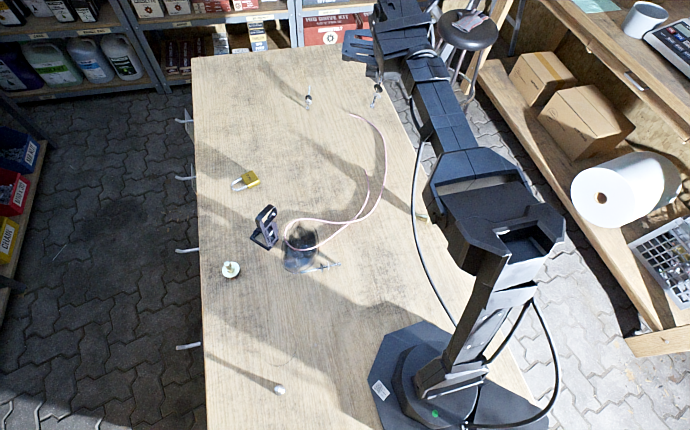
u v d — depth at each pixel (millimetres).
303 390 581
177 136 2048
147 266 1609
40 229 1674
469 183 332
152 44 2328
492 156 337
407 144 902
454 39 1741
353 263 711
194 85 968
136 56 2083
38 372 1350
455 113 363
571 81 1971
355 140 897
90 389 1331
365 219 770
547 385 1449
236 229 735
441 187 324
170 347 1430
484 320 344
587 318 1616
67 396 1314
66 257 1607
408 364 539
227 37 2427
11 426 1253
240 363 597
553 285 1695
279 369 596
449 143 345
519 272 288
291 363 602
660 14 1317
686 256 1475
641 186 1422
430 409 508
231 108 929
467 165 329
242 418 554
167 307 1516
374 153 877
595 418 1395
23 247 1618
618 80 1998
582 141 1772
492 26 1802
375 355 618
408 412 532
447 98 371
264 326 632
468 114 2324
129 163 1919
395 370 586
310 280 685
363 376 599
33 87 2008
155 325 1473
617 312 1643
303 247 722
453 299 684
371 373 594
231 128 890
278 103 952
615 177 1459
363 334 637
